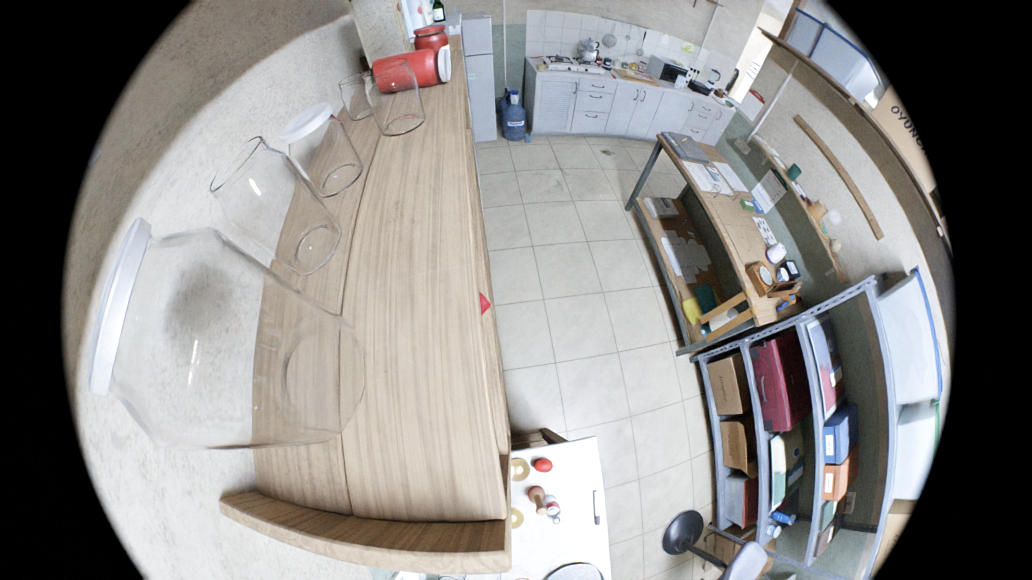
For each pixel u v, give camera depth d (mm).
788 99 606
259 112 220
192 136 110
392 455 216
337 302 269
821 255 793
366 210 314
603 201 2275
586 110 2241
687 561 1197
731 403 1328
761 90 767
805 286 958
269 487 191
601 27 1574
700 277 1787
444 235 295
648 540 1317
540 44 1832
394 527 181
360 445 218
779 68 523
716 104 1860
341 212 316
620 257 2065
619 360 1785
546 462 762
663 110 2136
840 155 439
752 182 1215
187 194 133
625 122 2370
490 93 1971
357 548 135
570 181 2360
